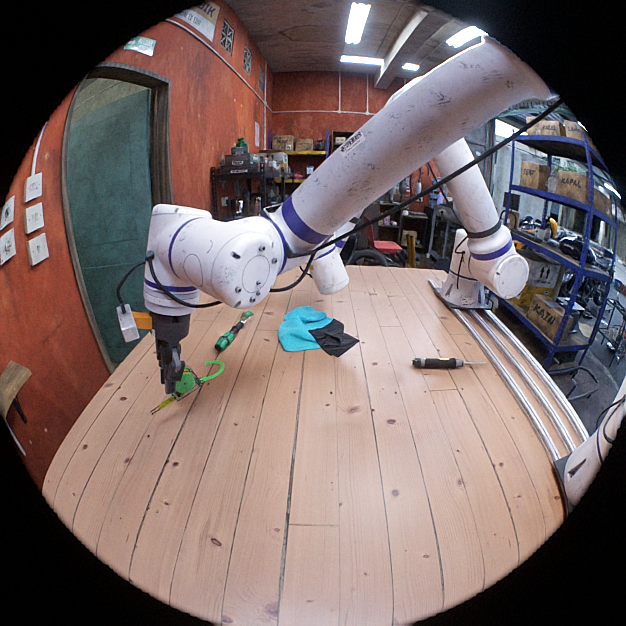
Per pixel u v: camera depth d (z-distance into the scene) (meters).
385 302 1.100
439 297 1.156
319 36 2.415
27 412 0.510
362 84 3.878
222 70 1.842
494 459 0.448
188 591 0.224
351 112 4.141
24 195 0.453
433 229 4.536
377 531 0.352
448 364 0.711
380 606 0.222
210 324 0.929
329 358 0.775
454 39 1.729
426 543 0.319
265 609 0.221
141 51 0.735
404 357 0.777
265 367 0.735
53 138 0.500
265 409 0.601
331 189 0.329
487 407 0.582
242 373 0.709
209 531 0.340
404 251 3.329
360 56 3.004
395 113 0.248
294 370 0.727
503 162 4.325
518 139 1.901
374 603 0.230
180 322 0.437
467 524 0.335
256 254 0.322
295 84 3.927
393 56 2.474
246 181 3.156
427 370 0.722
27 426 0.488
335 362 0.759
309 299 1.115
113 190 1.384
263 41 2.507
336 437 0.535
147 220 1.512
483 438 0.501
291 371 0.723
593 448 0.271
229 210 2.649
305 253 0.410
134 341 1.907
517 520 0.306
